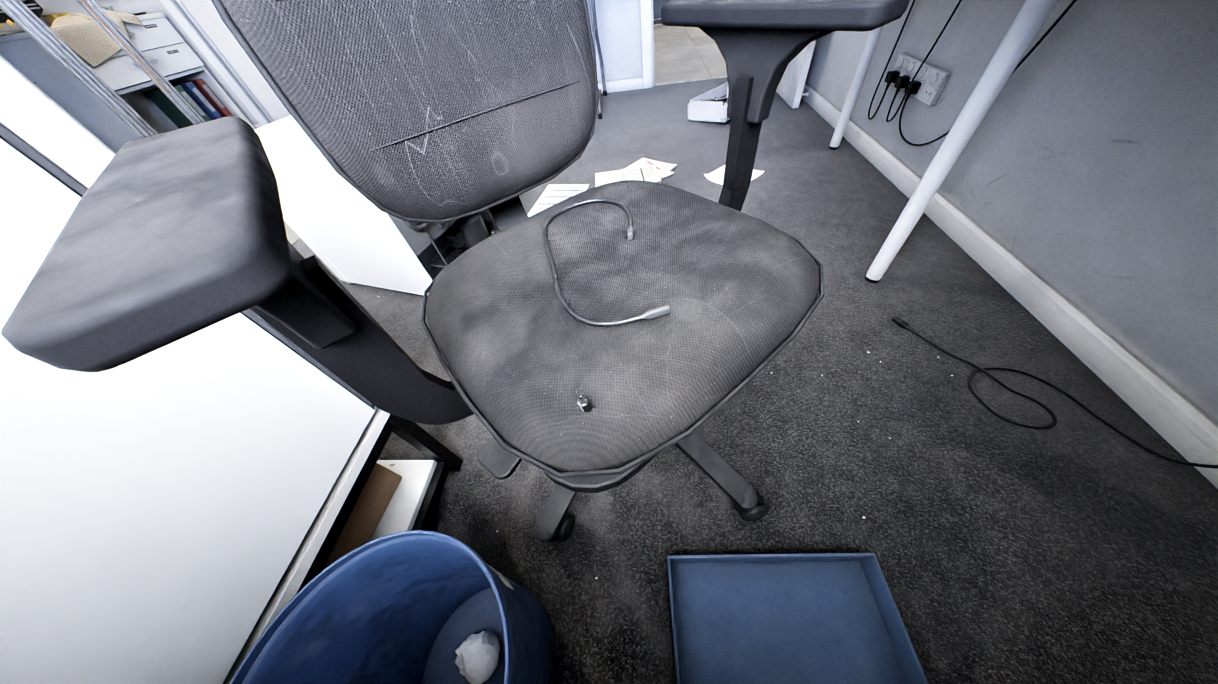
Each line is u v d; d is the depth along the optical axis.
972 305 0.890
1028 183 0.859
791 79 1.913
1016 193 0.888
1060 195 0.793
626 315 0.373
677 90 2.406
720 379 0.330
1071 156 0.770
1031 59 0.841
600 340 0.351
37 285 0.120
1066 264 0.787
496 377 0.346
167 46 2.307
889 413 0.726
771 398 0.778
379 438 0.535
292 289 0.225
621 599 0.568
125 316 0.113
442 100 0.447
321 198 0.921
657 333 0.350
